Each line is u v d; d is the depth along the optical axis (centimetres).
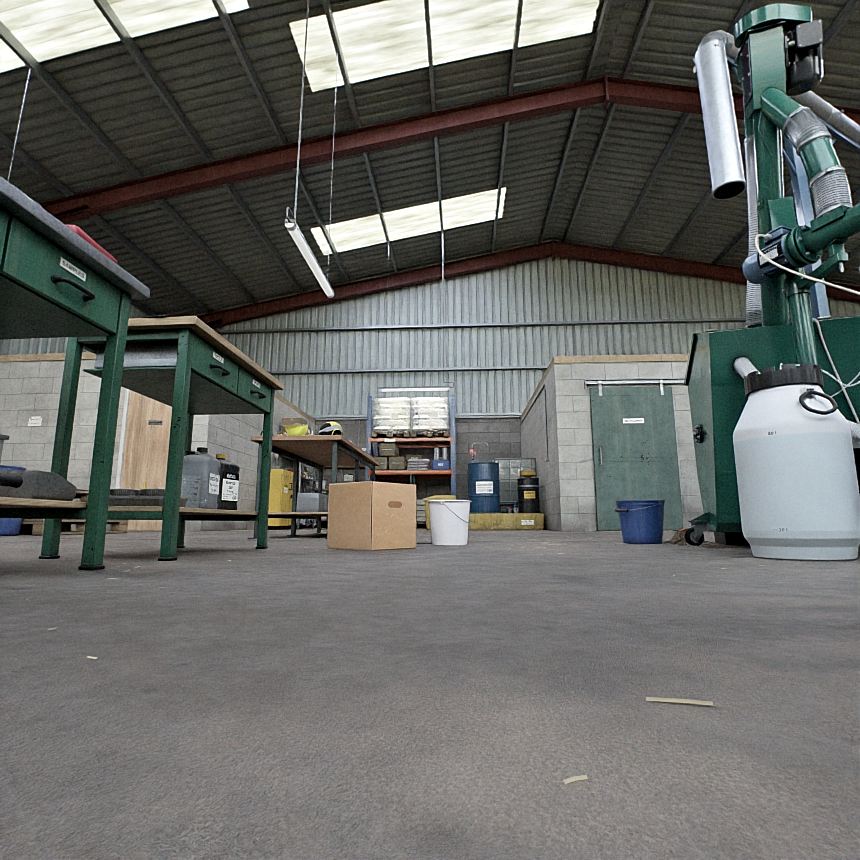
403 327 1293.3
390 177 969.4
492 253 1293.9
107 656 49.9
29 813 22.5
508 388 1256.1
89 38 610.3
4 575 121.3
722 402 245.2
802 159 203.9
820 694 38.4
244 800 24.1
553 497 785.2
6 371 750.2
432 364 1283.2
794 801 23.6
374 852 20.3
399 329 1304.6
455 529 298.5
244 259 1141.5
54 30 592.2
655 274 1281.6
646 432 733.3
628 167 1014.8
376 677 44.0
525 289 1299.8
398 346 1294.5
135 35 618.9
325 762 28.2
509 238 1269.1
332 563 166.4
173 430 180.2
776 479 174.4
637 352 1249.8
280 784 25.7
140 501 184.5
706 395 260.2
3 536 410.6
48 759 27.8
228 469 249.8
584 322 1261.9
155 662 48.0
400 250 1230.7
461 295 1310.7
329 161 901.4
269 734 31.9
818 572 129.5
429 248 1248.1
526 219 1200.1
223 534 539.3
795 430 172.5
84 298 134.8
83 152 773.6
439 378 1276.2
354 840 21.1
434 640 58.0
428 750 29.8
